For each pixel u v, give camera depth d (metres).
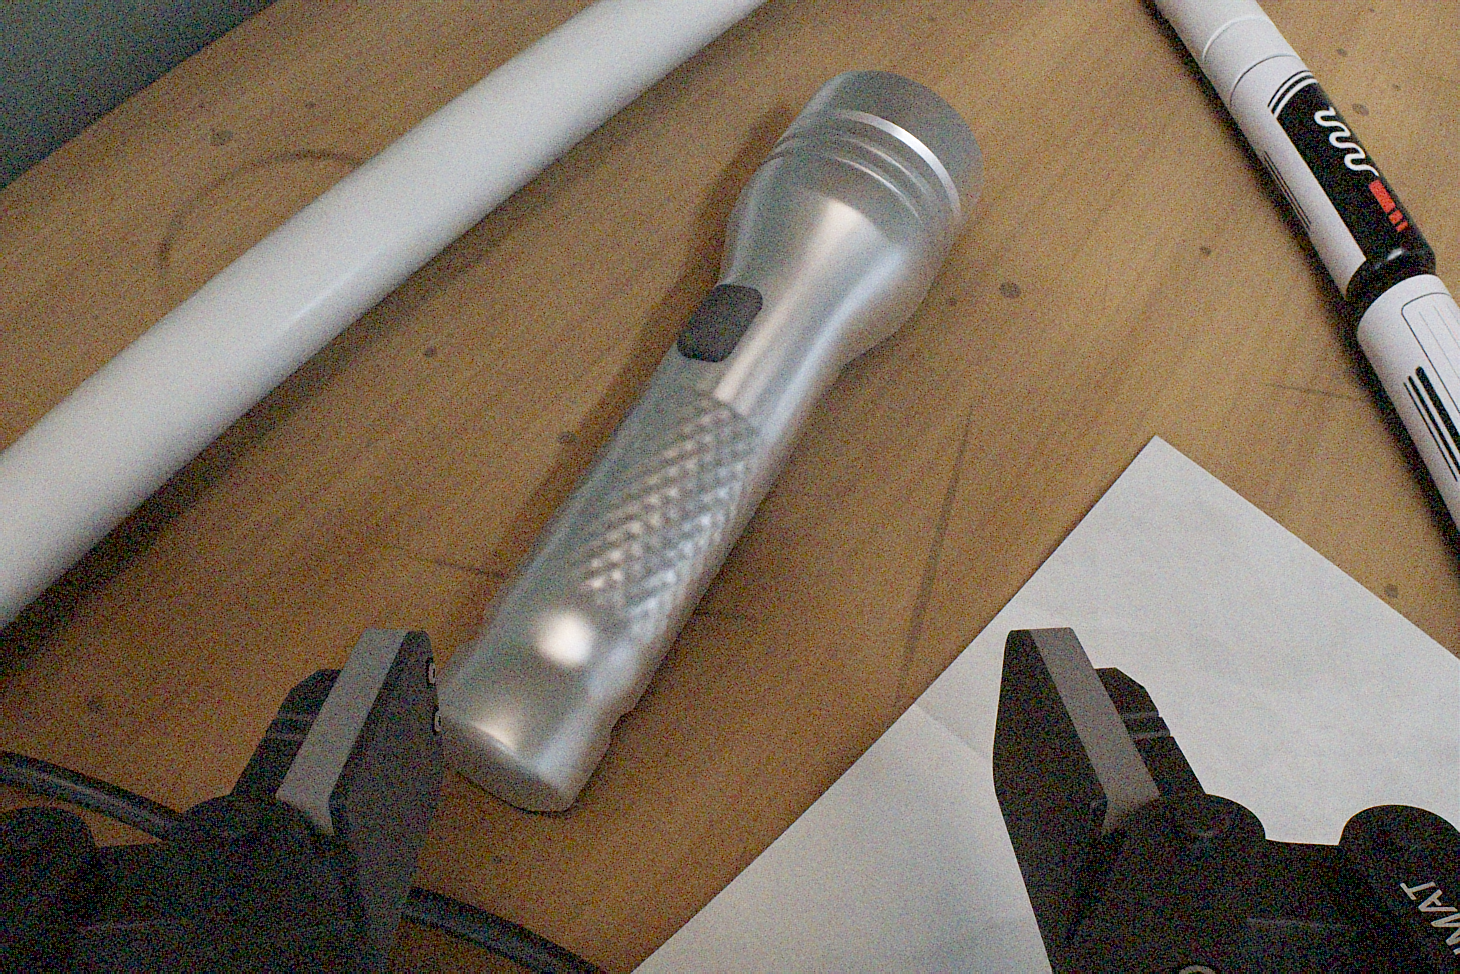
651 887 0.197
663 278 0.288
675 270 0.290
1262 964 0.088
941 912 0.192
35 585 0.204
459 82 0.335
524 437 0.259
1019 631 0.133
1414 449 0.257
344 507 0.246
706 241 0.296
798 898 0.195
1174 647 0.225
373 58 0.343
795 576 0.238
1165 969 0.071
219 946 0.074
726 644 0.228
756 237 0.247
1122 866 0.090
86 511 0.209
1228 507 0.246
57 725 0.210
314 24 0.354
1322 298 0.288
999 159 0.318
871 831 0.203
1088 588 0.234
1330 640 0.224
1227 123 0.332
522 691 0.190
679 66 0.314
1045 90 0.338
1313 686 0.218
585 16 0.292
